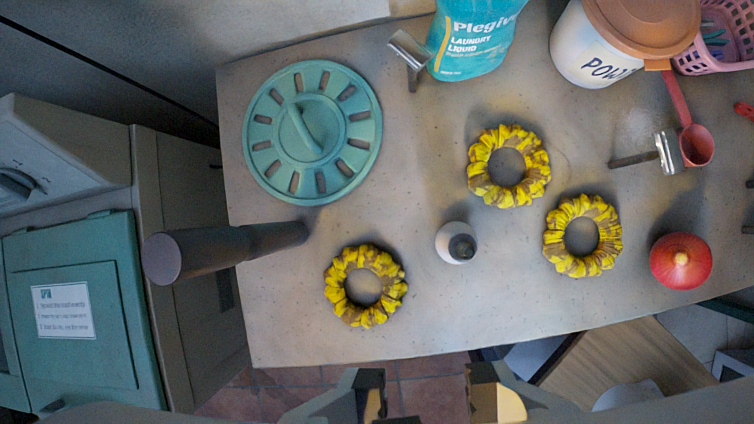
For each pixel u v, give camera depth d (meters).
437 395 1.112
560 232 0.353
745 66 0.279
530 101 0.385
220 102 0.440
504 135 0.367
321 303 0.409
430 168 0.398
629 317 0.357
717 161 0.347
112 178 0.372
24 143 0.285
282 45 0.449
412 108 0.404
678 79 0.358
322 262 0.411
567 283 0.370
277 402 1.190
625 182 0.365
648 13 0.253
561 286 0.371
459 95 0.397
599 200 0.350
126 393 0.379
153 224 0.427
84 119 0.338
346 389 0.094
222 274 0.573
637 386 0.511
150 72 0.438
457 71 0.362
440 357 1.118
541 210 0.378
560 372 0.546
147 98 0.516
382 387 0.100
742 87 0.344
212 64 0.459
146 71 0.433
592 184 0.371
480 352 0.904
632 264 0.359
